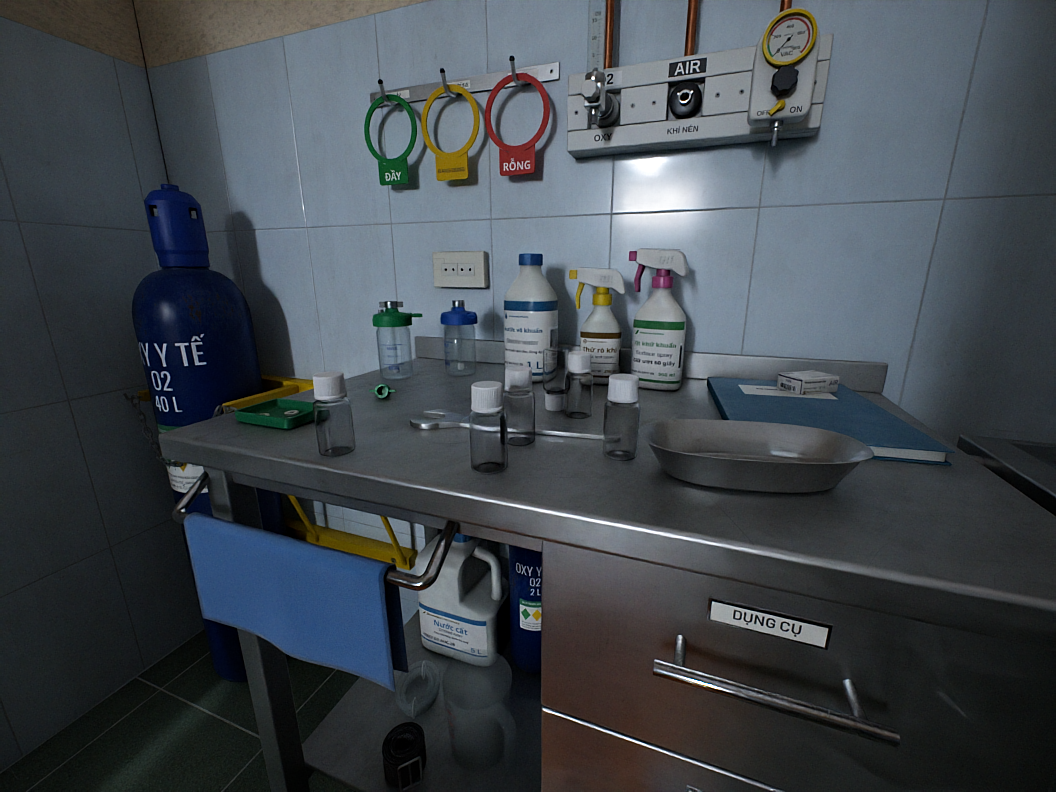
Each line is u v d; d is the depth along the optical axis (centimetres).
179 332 97.2
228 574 53.2
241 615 54.5
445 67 87.4
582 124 76.6
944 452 46.1
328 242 107.3
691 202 78.1
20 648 101.9
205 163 114.9
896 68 64.7
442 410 62.0
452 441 52.9
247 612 54.0
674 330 72.1
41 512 103.2
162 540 127.7
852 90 67.0
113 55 107.9
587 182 83.3
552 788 50.3
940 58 62.8
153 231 97.5
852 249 71.7
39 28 96.0
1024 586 28.5
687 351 84.0
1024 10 58.9
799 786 39.3
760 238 75.7
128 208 113.3
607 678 43.8
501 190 89.4
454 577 90.5
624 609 41.2
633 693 43.2
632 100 73.1
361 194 100.9
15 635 100.9
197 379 100.6
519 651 92.3
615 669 43.2
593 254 86.1
